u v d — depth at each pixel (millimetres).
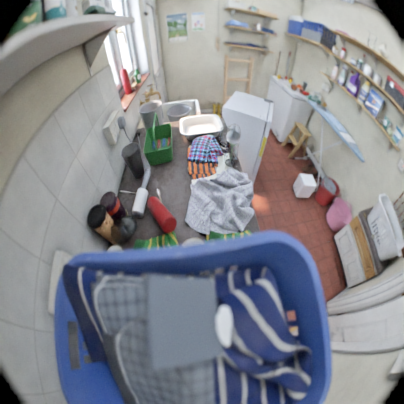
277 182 1863
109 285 231
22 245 142
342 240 1215
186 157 758
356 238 991
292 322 248
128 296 230
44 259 207
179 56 1833
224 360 206
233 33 1562
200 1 1120
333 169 1620
